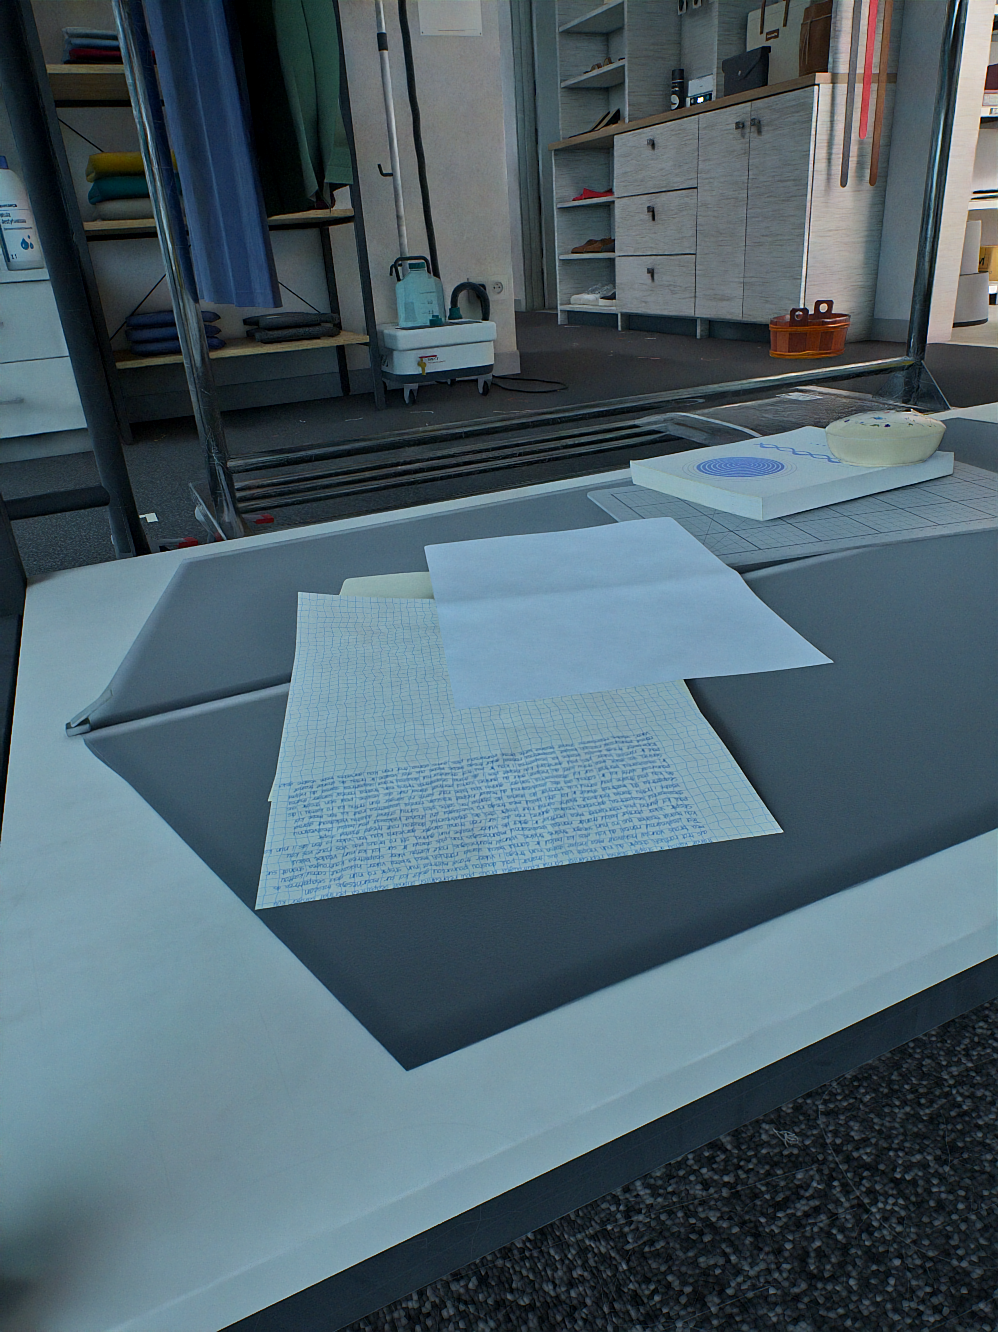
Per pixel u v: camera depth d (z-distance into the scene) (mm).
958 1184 453
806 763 409
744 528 722
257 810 404
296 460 1202
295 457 1199
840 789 389
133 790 428
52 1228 234
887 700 458
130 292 2739
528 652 535
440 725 462
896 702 455
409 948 317
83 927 341
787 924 318
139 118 998
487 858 360
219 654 567
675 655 516
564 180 4824
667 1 4073
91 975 317
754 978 296
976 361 2878
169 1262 224
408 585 653
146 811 411
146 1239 230
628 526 746
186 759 450
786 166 3278
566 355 3743
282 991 304
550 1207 271
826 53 3135
